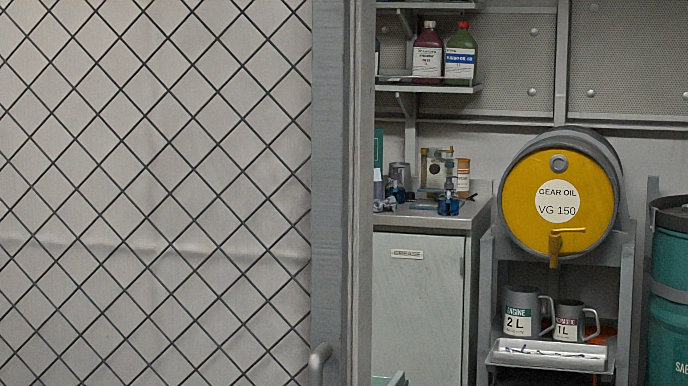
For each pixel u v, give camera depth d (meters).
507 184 3.744
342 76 1.357
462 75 4.125
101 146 1.497
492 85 4.325
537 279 4.420
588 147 3.770
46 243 1.538
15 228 1.546
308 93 1.417
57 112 1.506
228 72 1.439
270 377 1.485
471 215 3.902
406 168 4.279
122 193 1.499
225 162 1.458
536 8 4.242
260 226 1.458
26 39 1.502
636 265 4.319
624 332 3.745
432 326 3.927
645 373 3.924
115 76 1.478
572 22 4.219
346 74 1.367
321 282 1.400
